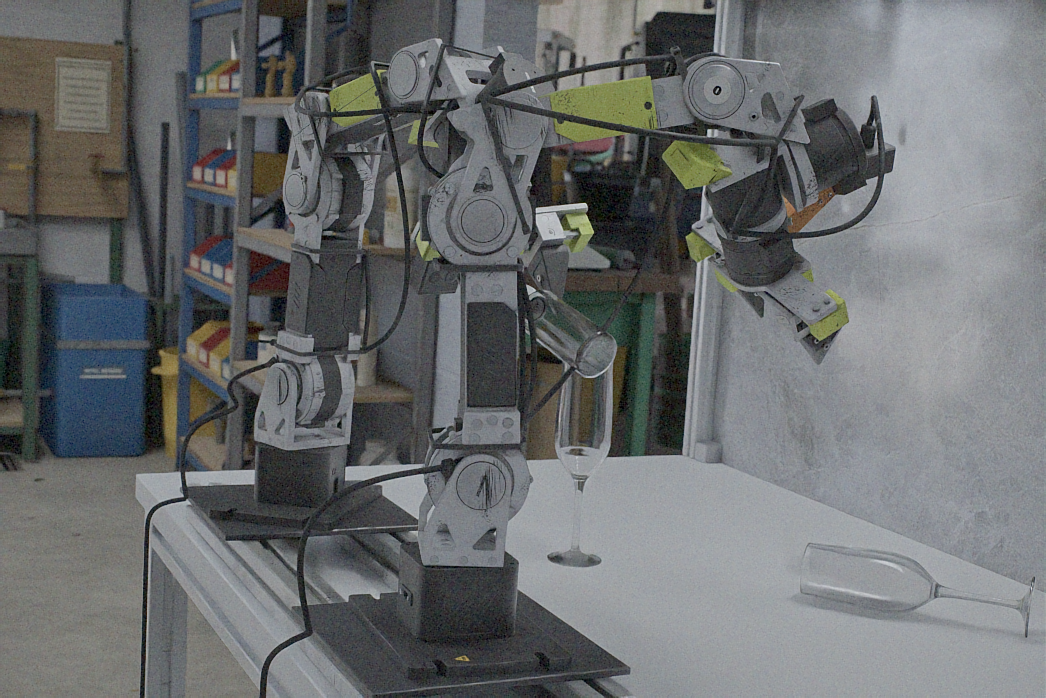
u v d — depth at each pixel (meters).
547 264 1.300
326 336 1.512
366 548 1.531
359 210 1.484
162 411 5.789
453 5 3.967
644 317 4.438
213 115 6.017
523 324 1.189
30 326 5.255
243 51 4.409
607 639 1.343
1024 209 1.613
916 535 1.773
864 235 1.861
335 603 1.247
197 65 5.164
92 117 5.766
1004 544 1.641
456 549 1.135
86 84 5.739
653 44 9.771
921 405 1.765
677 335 6.266
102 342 5.403
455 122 1.132
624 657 1.298
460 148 1.319
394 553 1.444
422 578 1.135
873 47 1.844
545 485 1.944
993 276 1.656
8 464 5.275
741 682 1.254
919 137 1.767
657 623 1.398
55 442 5.409
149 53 5.878
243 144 4.448
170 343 5.755
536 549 1.630
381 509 1.573
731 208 1.144
